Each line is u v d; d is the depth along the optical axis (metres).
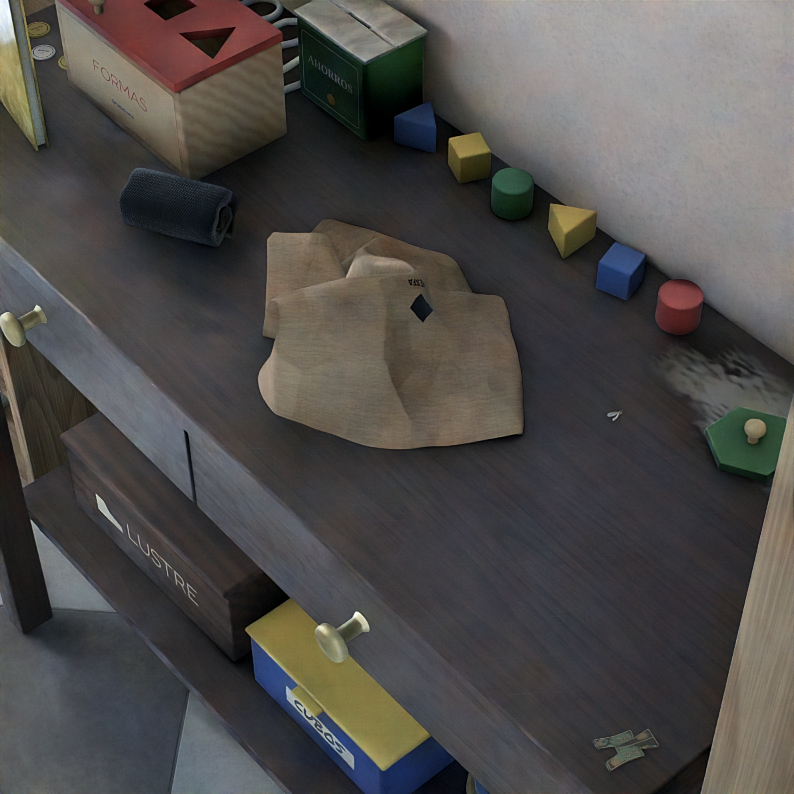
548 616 1.232
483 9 1.512
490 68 1.546
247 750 1.867
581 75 1.452
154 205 1.463
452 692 1.273
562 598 1.243
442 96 1.625
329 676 1.807
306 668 1.814
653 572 1.258
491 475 1.321
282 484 1.316
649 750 1.158
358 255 1.398
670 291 1.415
